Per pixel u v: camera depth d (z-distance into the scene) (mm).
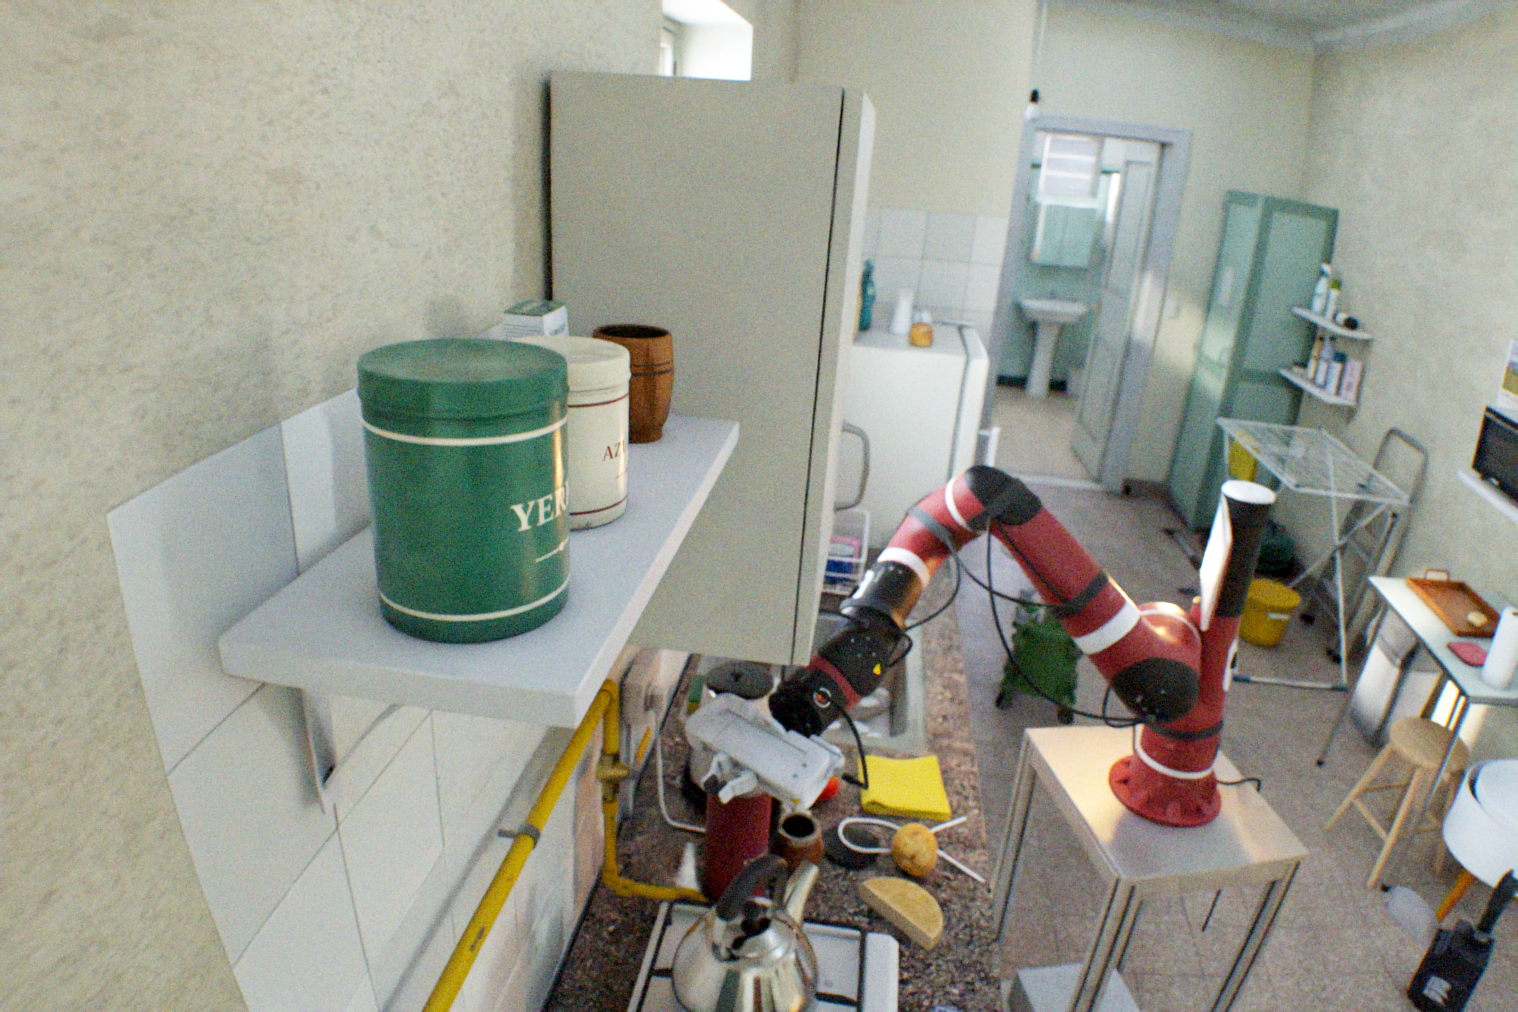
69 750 373
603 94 852
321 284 557
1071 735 1878
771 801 1393
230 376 482
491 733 926
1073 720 3490
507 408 452
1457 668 2447
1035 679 3449
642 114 854
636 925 1338
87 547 384
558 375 476
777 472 963
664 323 922
